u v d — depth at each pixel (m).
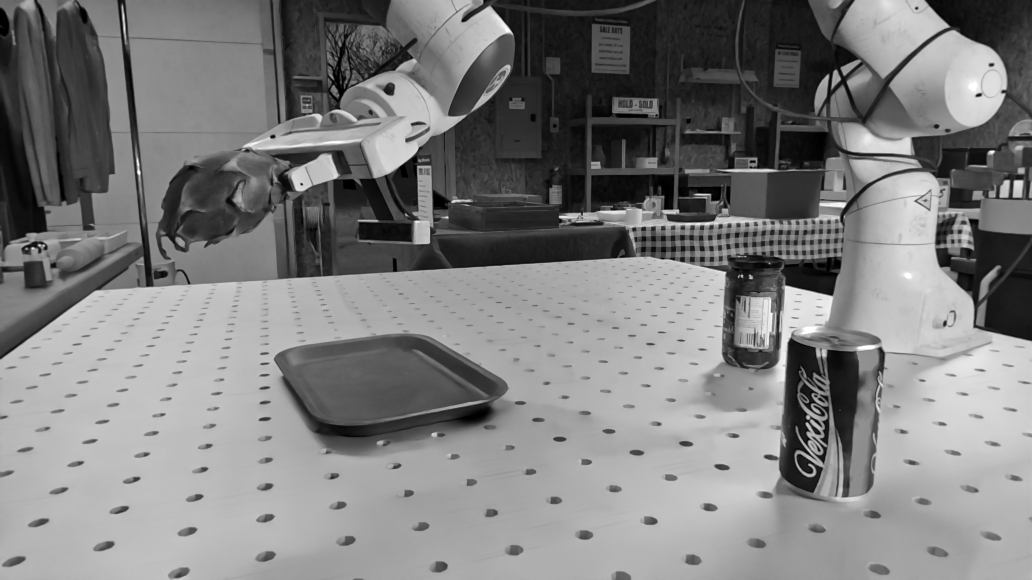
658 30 5.781
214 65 4.573
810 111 6.485
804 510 0.476
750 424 0.635
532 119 5.400
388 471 0.542
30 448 0.594
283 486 0.518
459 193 5.395
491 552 0.427
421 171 2.597
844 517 0.466
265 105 4.724
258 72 4.676
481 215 2.394
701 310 1.136
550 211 2.494
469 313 1.125
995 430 0.614
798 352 0.486
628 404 0.691
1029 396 0.703
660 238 2.628
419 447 0.588
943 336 0.893
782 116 6.379
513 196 3.069
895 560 0.414
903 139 0.905
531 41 5.403
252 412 0.675
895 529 0.449
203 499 0.498
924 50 0.781
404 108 0.688
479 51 0.666
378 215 0.736
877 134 0.888
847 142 0.903
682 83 5.945
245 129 4.703
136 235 4.572
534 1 5.359
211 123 4.623
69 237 2.074
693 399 0.704
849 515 0.468
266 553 0.431
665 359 0.850
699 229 2.680
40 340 0.966
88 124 2.299
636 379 0.771
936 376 0.772
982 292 1.481
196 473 0.540
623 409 0.677
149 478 0.532
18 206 2.309
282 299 1.256
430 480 0.526
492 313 1.123
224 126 4.654
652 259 1.754
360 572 0.407
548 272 1.552
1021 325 1.466
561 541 0.439
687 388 0.739
